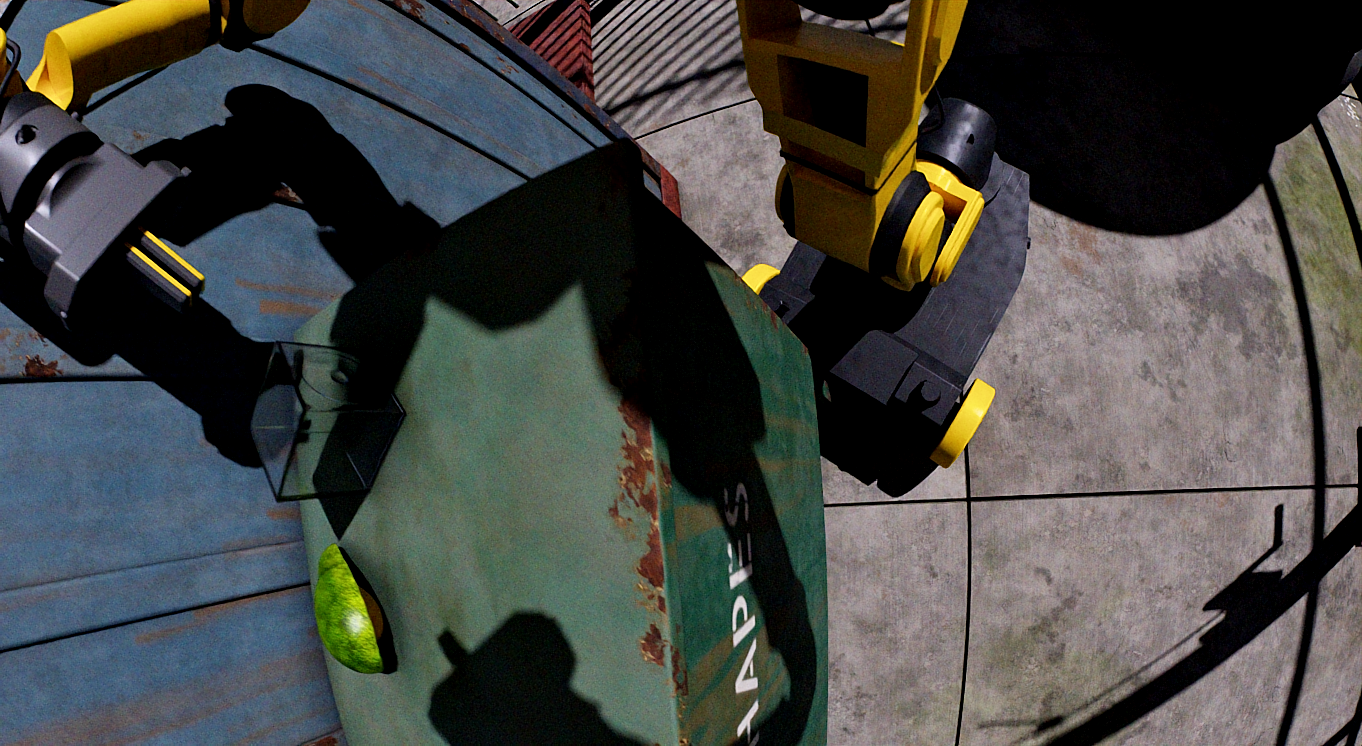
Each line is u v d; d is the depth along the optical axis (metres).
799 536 0.546
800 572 0.546
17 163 0.081
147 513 0.282
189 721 0.297
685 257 0.296
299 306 0.404
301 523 0.418
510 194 0.251
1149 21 0.437
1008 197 0.733
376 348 0.322
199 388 0.321
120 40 0.112
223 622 0.340
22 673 0.171
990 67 0.780
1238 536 0.681
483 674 0.302
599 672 0.257
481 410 0.275
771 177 1.110
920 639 1.095
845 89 0.328
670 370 0.269
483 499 0.282
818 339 0.949
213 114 0.270
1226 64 0.355
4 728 0.147
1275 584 0.625
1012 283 0.767
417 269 0.294
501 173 0.653
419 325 0.296
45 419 0.197
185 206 0.276
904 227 0.449
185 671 0.302
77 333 0.209
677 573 0.244
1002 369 0.937
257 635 0.369
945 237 0.684
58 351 0.197
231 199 0.316
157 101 0.213
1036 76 0.729
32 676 0.179
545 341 0.249
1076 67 0.665
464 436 0.284
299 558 0.409
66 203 0.122
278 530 0.396
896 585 1.111
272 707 0.373
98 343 0.228
